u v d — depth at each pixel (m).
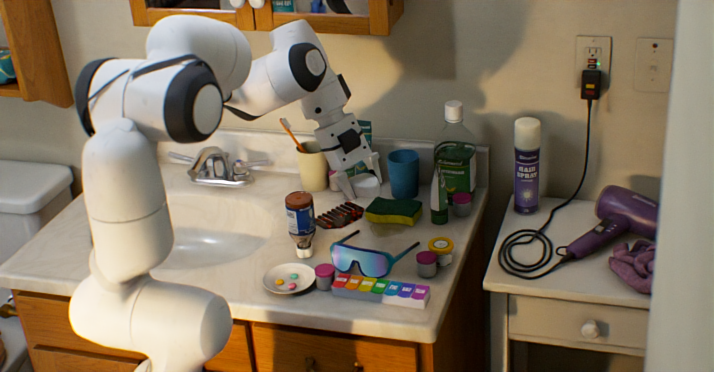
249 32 2.141
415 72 2.071
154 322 1.357
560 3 1.906
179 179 2.262
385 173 2.190
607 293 1.781
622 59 1.925
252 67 1.669
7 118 2.469
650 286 1.744
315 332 1.788
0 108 2.459
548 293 1.809
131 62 1.317
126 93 1.287
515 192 2.042
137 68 1.303
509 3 1.936
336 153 1.768
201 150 2.131
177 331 1.348
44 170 2.437
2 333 2.501
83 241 2.038
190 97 1.262
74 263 1.961
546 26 1.937
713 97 0.554
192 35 1.346
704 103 0.601
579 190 2.094
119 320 1.372
